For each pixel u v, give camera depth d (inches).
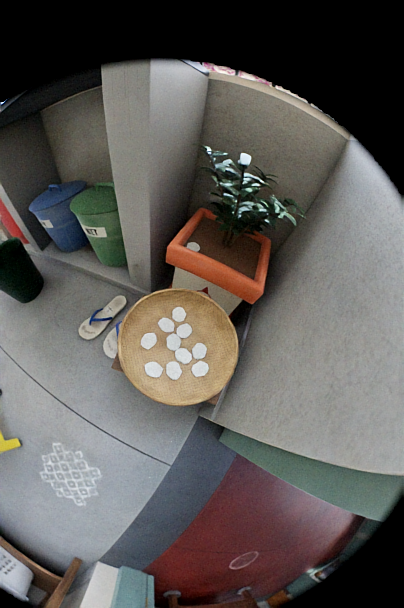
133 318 18.04
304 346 8.80
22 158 10.59
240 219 13.45
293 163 7.04
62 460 21.51
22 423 22.73
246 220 12.64
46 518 17.23
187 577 12.76
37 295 29.38
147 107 3.26
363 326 4.02
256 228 13.07
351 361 4.46
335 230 6.40
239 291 16.83
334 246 6.75
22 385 24.62
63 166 18.01
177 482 21.19
